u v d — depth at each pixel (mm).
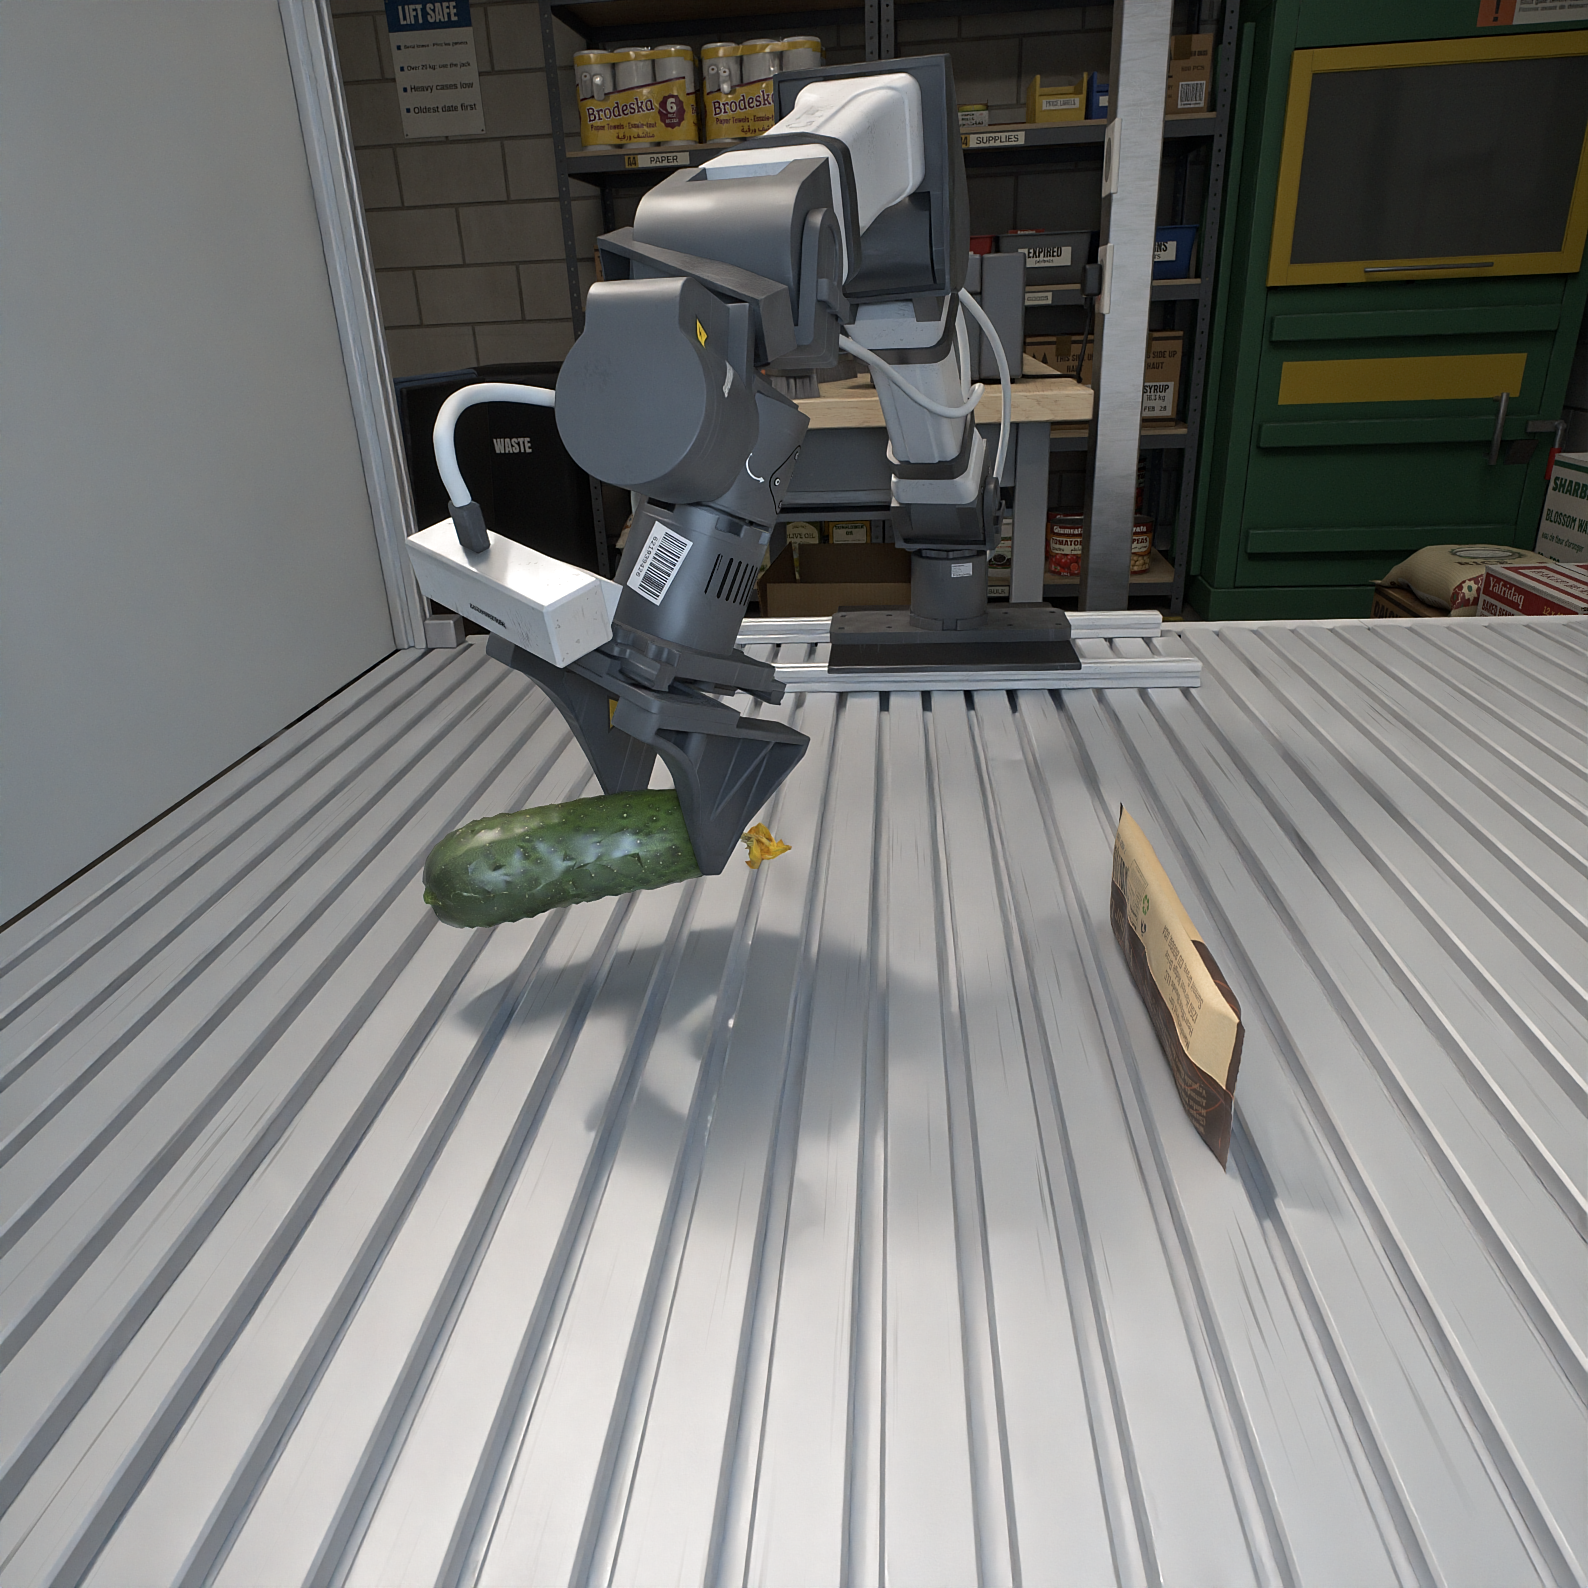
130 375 715
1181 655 971
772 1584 279
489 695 948
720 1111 445
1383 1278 357
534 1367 354
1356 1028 487
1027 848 645
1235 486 3533
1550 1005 486
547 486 3942
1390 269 3191
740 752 495
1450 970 514
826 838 695
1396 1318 343
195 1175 423
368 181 4122
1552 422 3316
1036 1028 506
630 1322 353
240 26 837
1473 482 3457
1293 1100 436
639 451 386
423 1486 307
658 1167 417
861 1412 335
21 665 625
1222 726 810
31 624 632
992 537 908
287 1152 433
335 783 780
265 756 835
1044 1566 280
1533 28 3005
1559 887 579
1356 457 3465
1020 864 627
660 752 458
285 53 899
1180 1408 318
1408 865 607
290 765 816
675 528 453
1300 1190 393
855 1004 508
